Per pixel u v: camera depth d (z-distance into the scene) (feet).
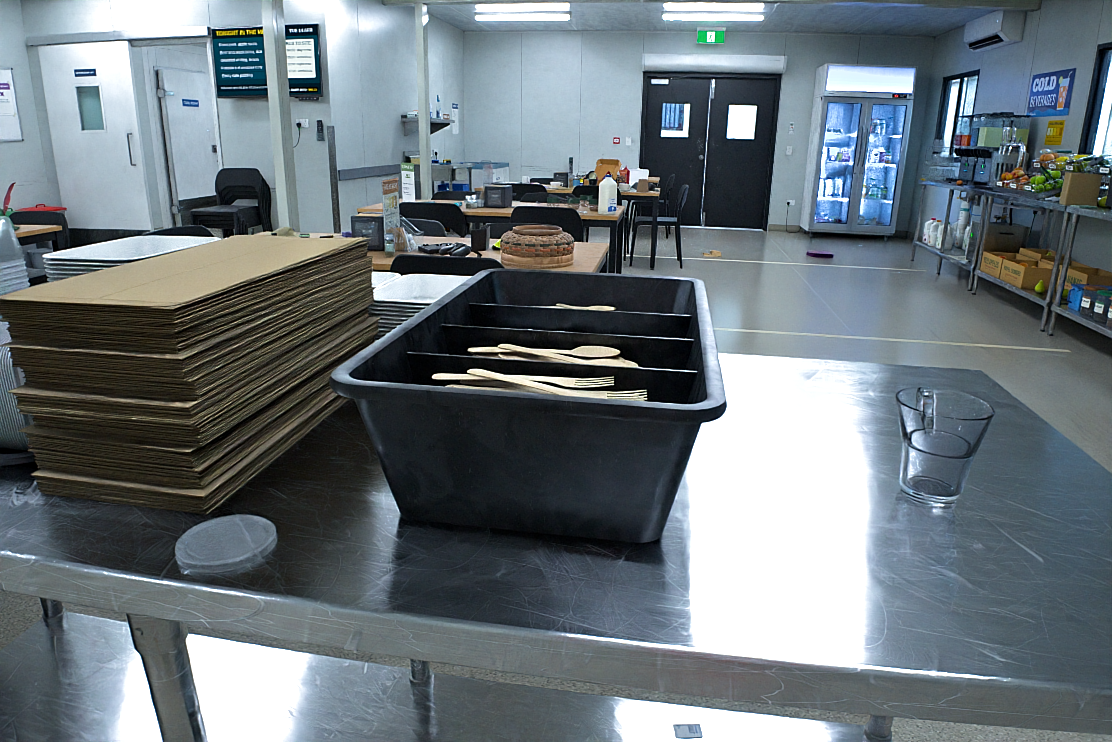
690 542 1.900
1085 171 16.648
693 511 2.060
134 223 22.762
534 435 1.753
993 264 18.901
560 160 33.872
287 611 1.637
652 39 31.548
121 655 4.480
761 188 32.997
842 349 14.285
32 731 3.834
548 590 1.687
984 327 16.324
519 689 4.336
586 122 33.137
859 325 16.222
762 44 30.871
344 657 5.572
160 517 1.956
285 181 15.963
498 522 1.917
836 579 1.740
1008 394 3.076
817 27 29.009
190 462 1.937
